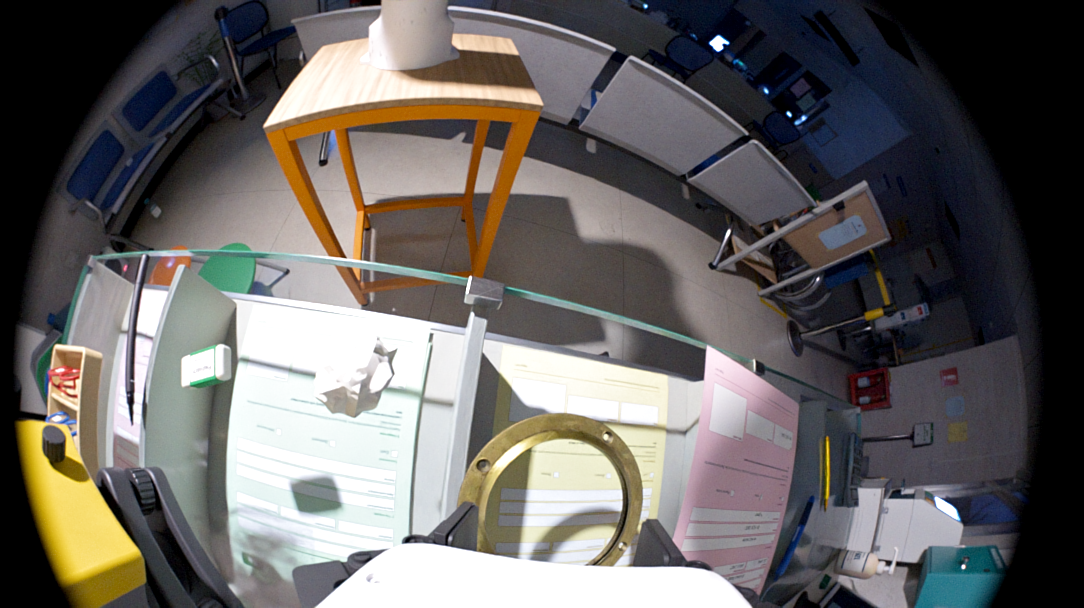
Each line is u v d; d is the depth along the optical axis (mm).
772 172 742
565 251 1230
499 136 1264
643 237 1397
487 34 467
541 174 1283
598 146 1468
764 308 1689
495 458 163
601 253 1287
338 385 116
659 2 2116
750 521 222
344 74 250
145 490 62
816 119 2126
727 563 206
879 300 3072
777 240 1594
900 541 296
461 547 109
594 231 1302
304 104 224
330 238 537
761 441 240
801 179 2655
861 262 965
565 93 711
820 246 1005
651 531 111
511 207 1194
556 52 529
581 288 1218
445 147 1159
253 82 806
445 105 308
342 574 69
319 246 922
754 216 1077
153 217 550
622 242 1342
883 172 1437
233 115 746
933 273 1687
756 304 1656
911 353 2479
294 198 903
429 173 1110
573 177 1340
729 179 908
